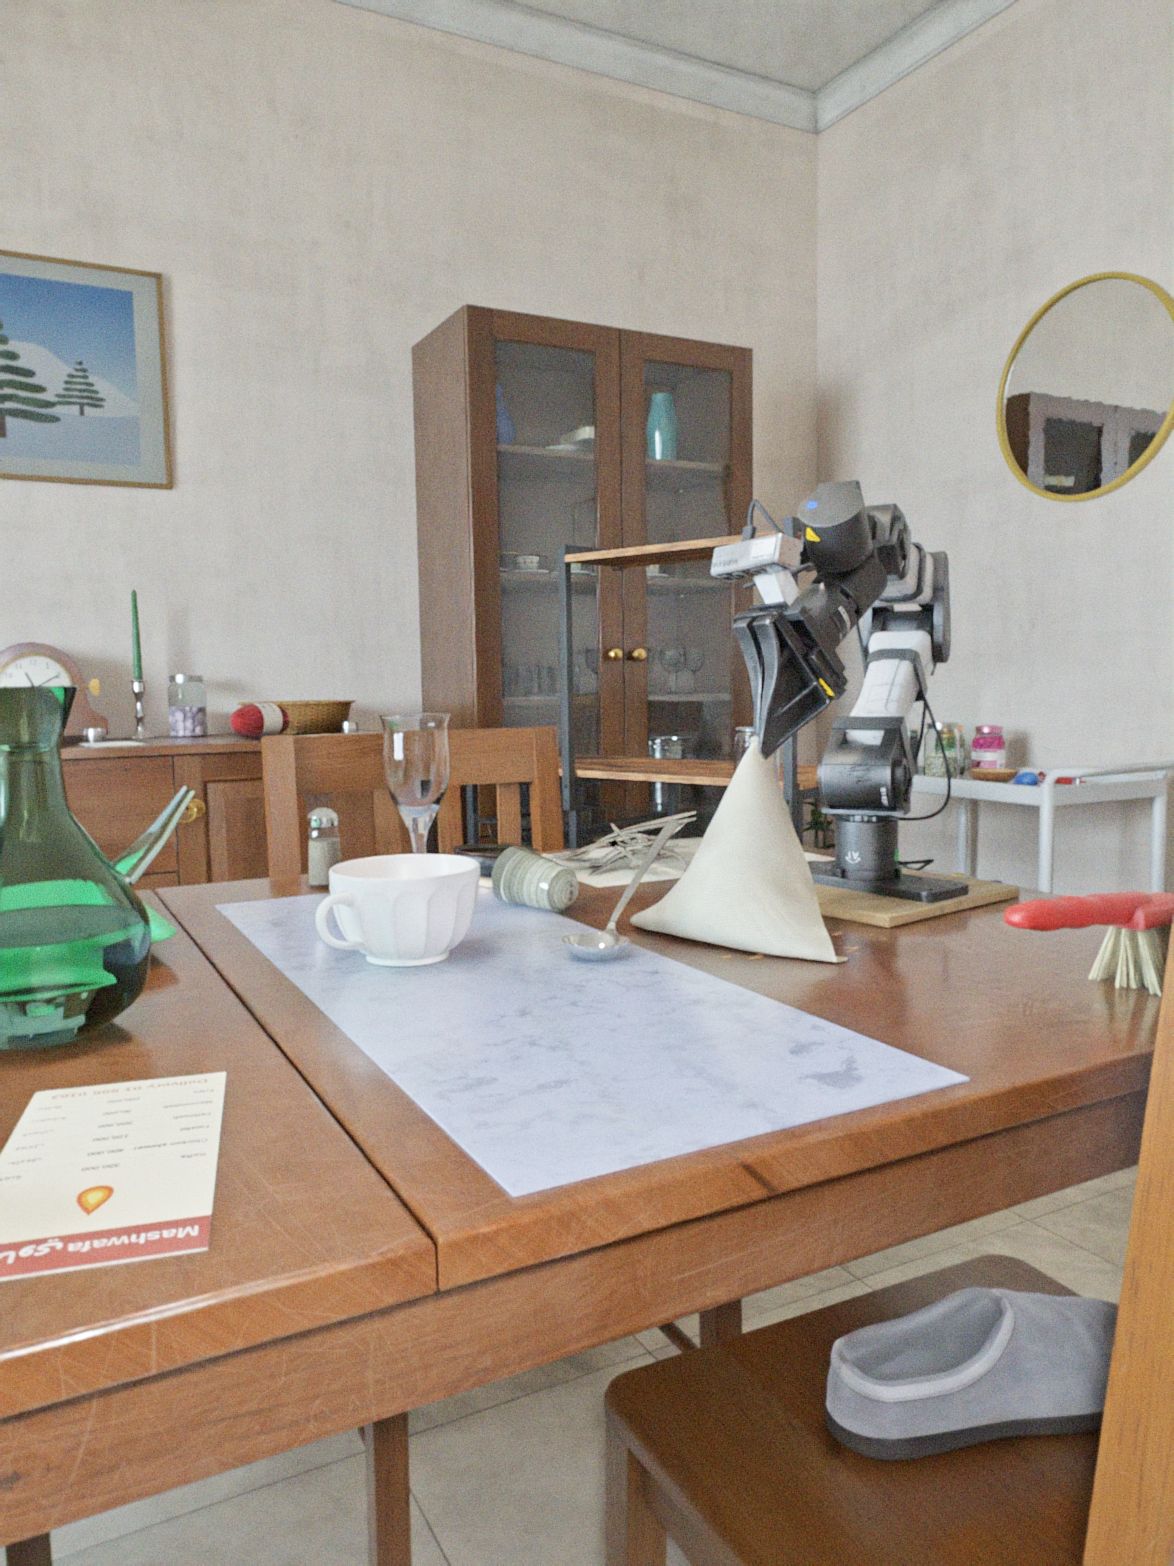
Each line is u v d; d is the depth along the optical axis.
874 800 1.084
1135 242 2.686
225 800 2.460
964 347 3.166
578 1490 1.357
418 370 3.008
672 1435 0.781
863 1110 0.576
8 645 2.654
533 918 1.045
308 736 1.437
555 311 3.259
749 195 3.546
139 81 2.698
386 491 3.060
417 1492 1.358
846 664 3.678
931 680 3.350
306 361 2.933
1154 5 2.610
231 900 1.165
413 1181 0.502
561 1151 0.527
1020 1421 0.770
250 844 2.493
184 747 2.398
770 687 0.973
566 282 3.268
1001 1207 0.705
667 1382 0.840
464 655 2.833
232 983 0.844
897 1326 0.817
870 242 3.470
